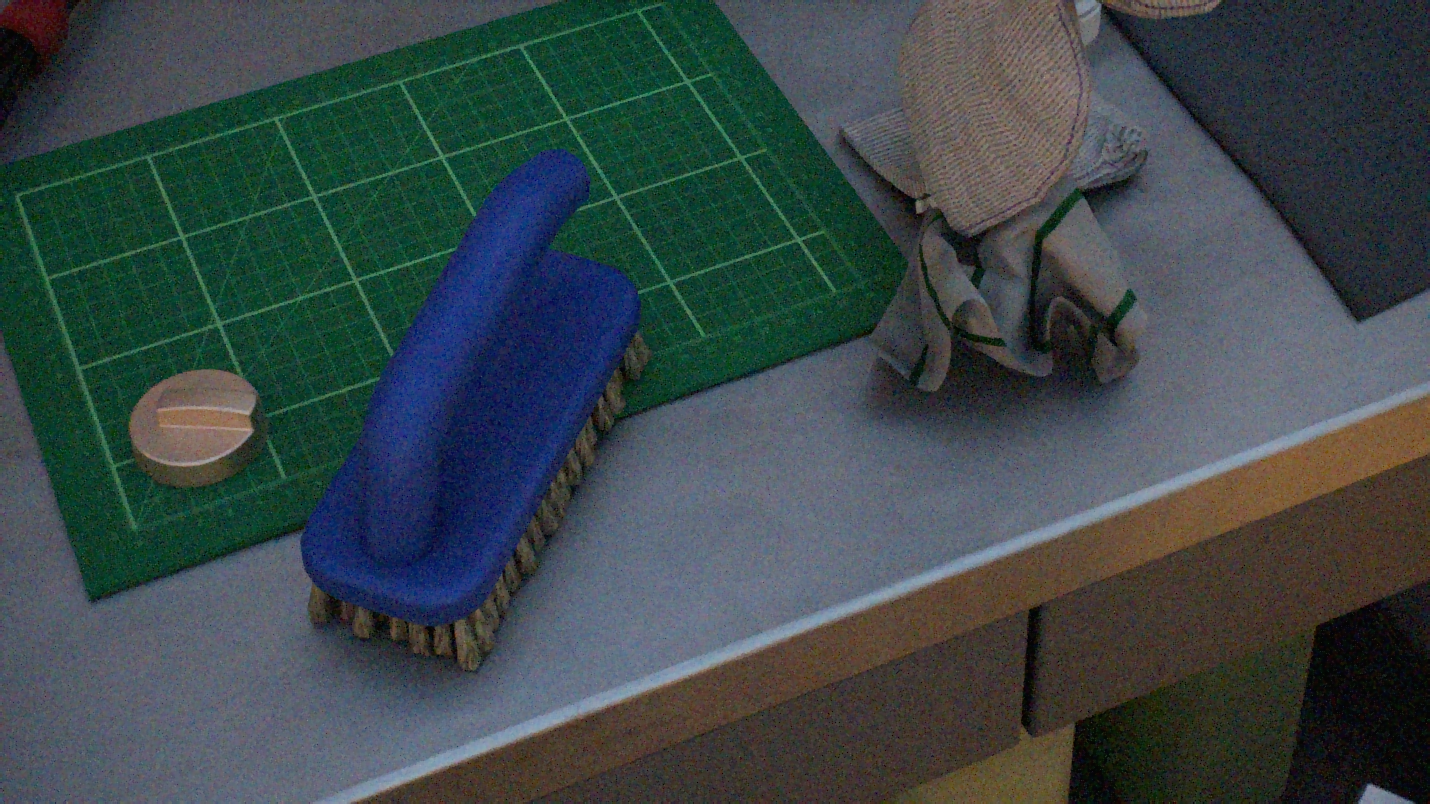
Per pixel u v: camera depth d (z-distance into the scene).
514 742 0.747
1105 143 0.898
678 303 0.874
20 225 0.919
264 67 0.989
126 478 0.823
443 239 0.904
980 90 0.815
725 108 0.952
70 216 0.921
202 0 1.023
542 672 0.762
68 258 0.904
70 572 0.799
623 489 0.816
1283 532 0.915
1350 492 0.918
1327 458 0.833
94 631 0.781
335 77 0.976
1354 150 0.921
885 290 0.875
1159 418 0.830
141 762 0.743
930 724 0.897
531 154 0.937
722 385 0.849
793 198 0.912
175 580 0.795
